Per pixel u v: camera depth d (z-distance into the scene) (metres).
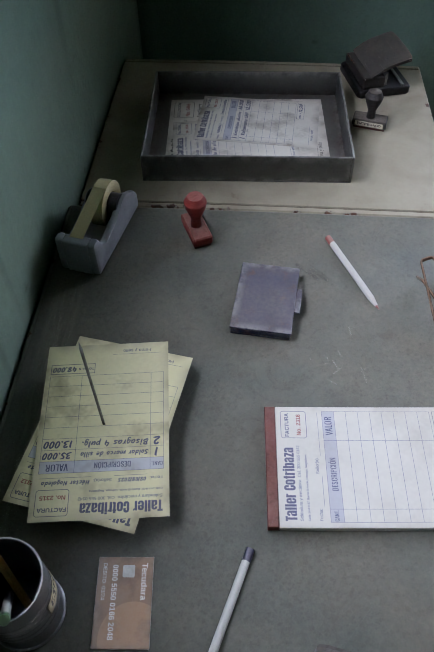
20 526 0.646
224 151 1.084
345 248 0.887
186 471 0.682
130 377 0.723
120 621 0.586
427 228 0.910
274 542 0.632
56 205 0.914
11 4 0.708
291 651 0.569
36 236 0.837
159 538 0.637
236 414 0.725
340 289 0.840
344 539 0.633
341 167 1.012
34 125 0.806
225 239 0.901
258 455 0.692
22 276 0.793
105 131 1.137
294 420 0.707
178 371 0.729
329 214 0.935
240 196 1.020
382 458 0.676
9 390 0.766
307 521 0.635
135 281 0.854
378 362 0.766
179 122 1.141
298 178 1.033
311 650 0.569
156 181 1.046
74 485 0.642
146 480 0.645
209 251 0.887
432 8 1.363
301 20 1.409
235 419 0.721
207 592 0.603
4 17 0.691
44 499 0.633
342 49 1.455
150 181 1.047
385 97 1.193
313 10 1.389
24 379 0.759
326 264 0.868
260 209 0.999
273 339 0.790
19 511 0.656
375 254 0.879
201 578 0.611
